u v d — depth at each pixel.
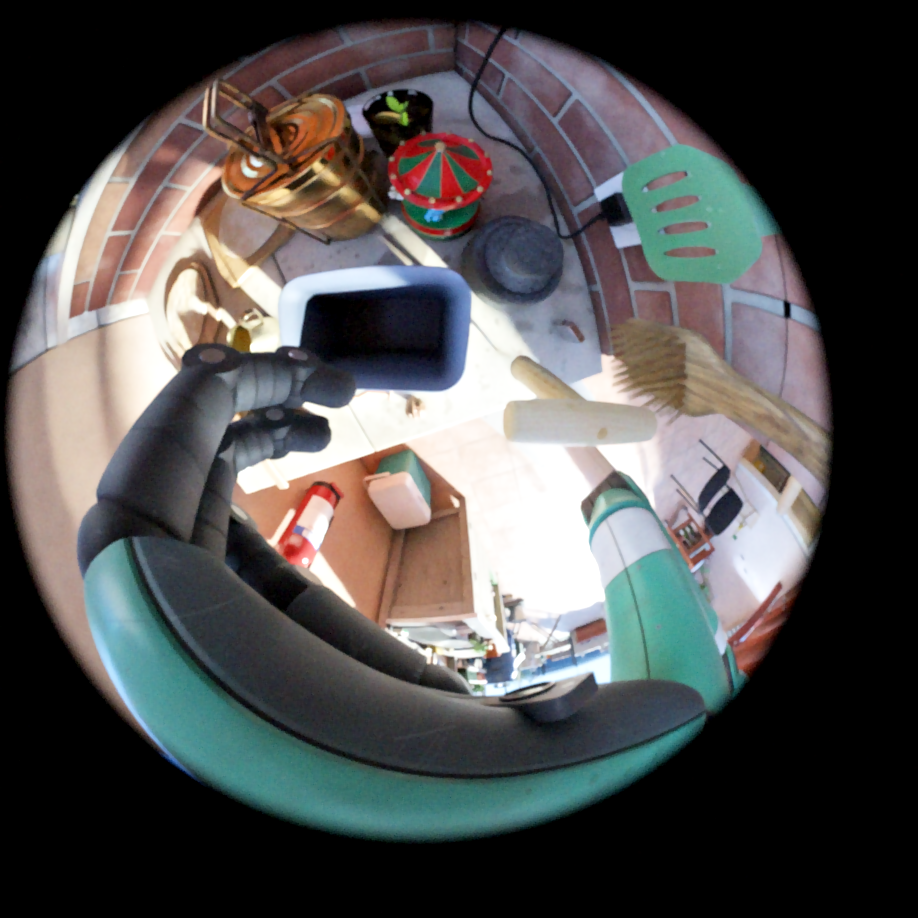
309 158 0.087
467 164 0.126
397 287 0.227
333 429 0.447
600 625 3.622
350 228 0.235
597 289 0.264
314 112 0.057
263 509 0.744
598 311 0.286
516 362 0.225
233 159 0.071
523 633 3.792
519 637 4.009
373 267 0.191
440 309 0.326
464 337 0.221
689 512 1.726
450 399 0.399
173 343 0.368
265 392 0.070
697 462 1.349
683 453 1.324
